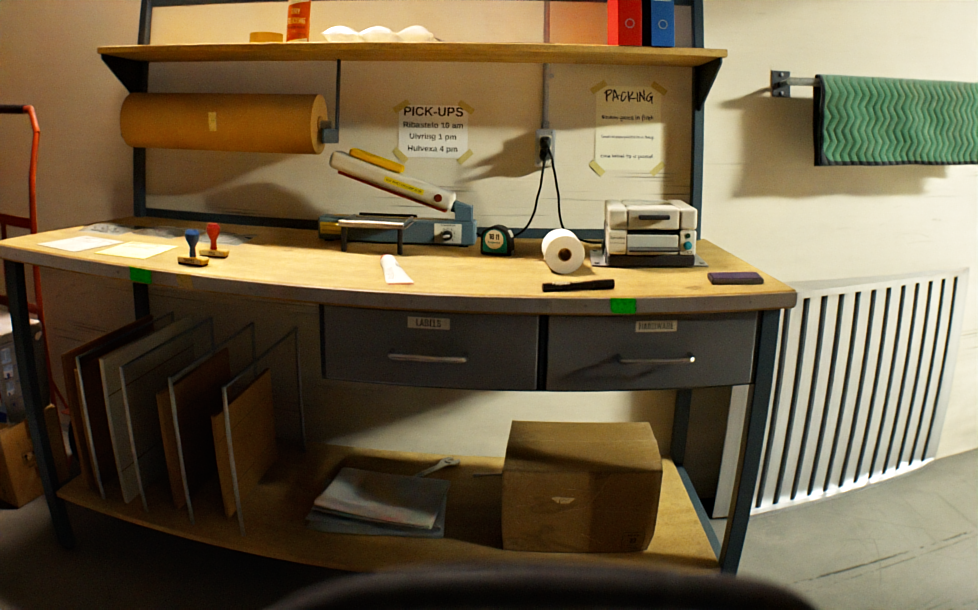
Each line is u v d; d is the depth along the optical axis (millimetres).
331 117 2032
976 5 1957
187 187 2045
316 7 2044
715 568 1254
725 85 1989
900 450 1868
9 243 1321
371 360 1276
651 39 1705
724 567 1242
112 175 2058
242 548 1296
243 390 1626
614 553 1366
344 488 1571
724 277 1322
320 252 1628
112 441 1377
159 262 1344
